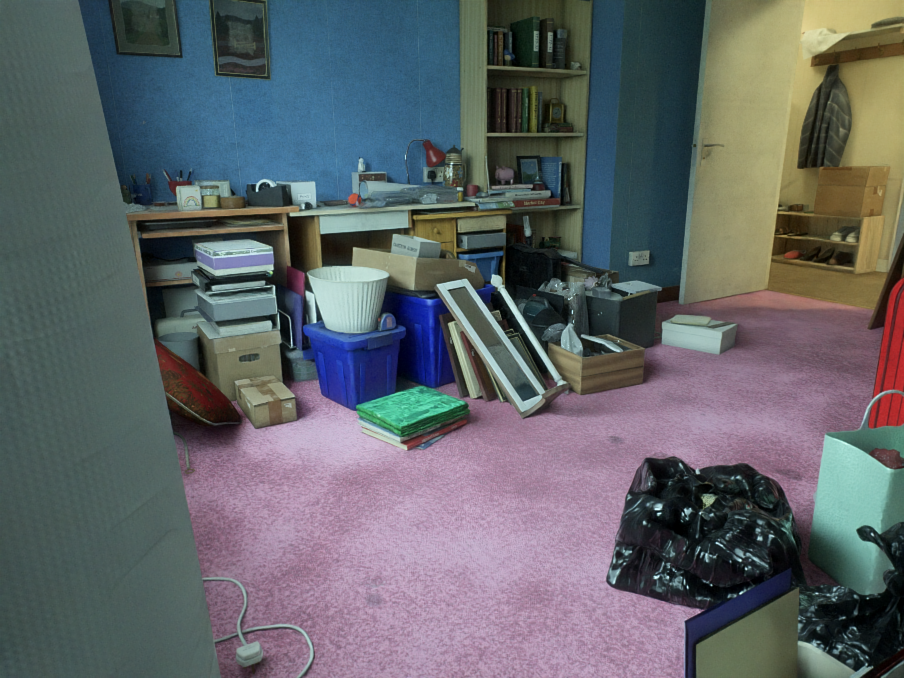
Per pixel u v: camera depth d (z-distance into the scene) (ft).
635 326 10.826
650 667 4.354
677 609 4.887
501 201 11.706
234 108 11.039
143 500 0.364
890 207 17.288
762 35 13.537
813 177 18.906
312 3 11.256
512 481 6.791
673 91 13.352
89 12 9.794
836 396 8.997
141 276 9.204
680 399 8.945
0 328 0.289
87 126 0.331
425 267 8.919
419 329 9.247
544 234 14.686
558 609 4.902
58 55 0.311
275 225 9.809
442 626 4.740
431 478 6.871
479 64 12.193
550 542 5.727
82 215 0.323
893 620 3.694
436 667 4.372
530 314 10.259
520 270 12.203
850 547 5.037
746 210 14.581
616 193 13.254
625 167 13.209
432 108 12.762
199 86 10.711
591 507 6.282
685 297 14.199
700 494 5.270
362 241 12.506
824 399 8.886
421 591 5.119
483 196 11.878
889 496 4.659
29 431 0.304
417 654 4.480
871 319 12.117
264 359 9.164
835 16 17.804
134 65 10.214
